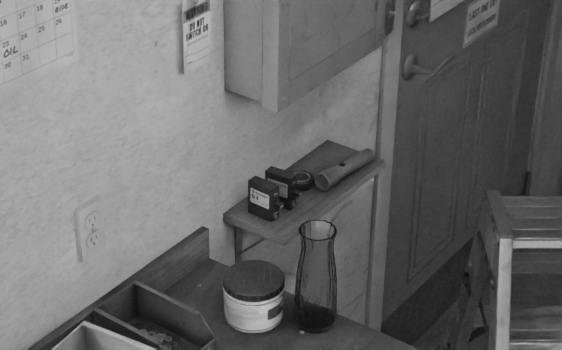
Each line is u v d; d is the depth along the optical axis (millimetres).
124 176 2128
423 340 3580
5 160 1865
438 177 3296
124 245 2193
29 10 1803
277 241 2372
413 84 2982
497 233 2730
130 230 2193
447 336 3626
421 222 3297
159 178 2217
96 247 2115
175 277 2323
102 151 2055
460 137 3334
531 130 3790
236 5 2187
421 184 3211
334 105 2678
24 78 1840
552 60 3693
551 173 4081
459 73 3191
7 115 1838
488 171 3594
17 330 2019
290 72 2223
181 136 2232
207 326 2119
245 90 2264
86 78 1961
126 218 2172
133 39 2029
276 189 2378
